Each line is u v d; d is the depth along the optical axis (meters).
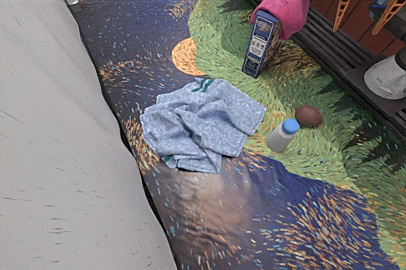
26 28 0.268
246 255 0.429
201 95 0.588
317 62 0.669
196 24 0.759
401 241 0.442
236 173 0.507
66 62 0.364
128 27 0.750
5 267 0.093
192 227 0.452
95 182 0.235
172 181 0.498
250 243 0.439
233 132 0.553
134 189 0.405
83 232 0.163
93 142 0.292
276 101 0.605
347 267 0.420
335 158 0.526
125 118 0.576
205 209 0.469
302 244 0.438
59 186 0.162
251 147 0.539
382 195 0.485
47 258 0.117
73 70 0.383
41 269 0.110
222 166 0.515
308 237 0.444
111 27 0.749
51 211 0.139
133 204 0.341
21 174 0.129
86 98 0.398
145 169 0.511
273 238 0.443
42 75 0.227
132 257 0.230
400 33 0.474
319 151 0.534
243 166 0.515
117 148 0.397
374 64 0.581
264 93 0.618
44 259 0.115
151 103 0.600
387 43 1.082
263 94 0.616
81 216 0.171
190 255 0.428
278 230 0.450
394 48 1.065
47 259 0.117
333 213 0.467
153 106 0.566
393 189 0.491
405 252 0.433
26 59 0.209
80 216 0.169
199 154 0.488
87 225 0.173
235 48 0.703
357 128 0.565
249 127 0.548
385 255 0.430
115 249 0.200
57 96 0.239
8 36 0.203
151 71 0.655
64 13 0.642
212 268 0.418
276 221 0.458
